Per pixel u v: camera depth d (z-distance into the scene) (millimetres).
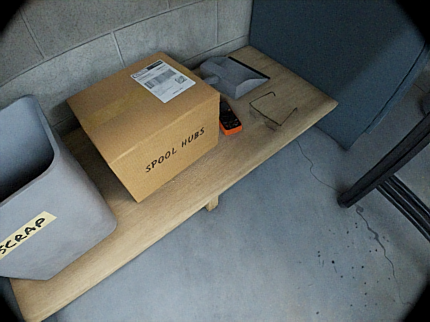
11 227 286
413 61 501
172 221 553
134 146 433
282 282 613
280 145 678
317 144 878
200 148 620
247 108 765
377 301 568
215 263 646
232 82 750
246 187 778
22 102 365
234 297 595
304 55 791
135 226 547
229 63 905
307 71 820
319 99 790
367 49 595
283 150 863
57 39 524
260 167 822
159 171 550
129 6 586
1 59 454
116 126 461
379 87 626
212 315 571
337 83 743
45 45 513
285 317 564
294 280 615
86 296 591
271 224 707
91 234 468
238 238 684
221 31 865
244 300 591
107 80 547
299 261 643
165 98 504
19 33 447
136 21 634
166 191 598
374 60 595
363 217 711
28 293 451
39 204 301
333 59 706
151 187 572
